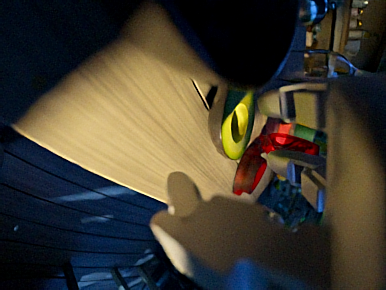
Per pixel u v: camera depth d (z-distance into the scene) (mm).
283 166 127
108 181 893
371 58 1183
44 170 627
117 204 985
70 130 80
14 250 555
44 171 621
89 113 85
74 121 80
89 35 71
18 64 52
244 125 173
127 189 1012
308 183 96
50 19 55
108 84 88
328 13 1143
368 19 960
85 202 816
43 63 60
